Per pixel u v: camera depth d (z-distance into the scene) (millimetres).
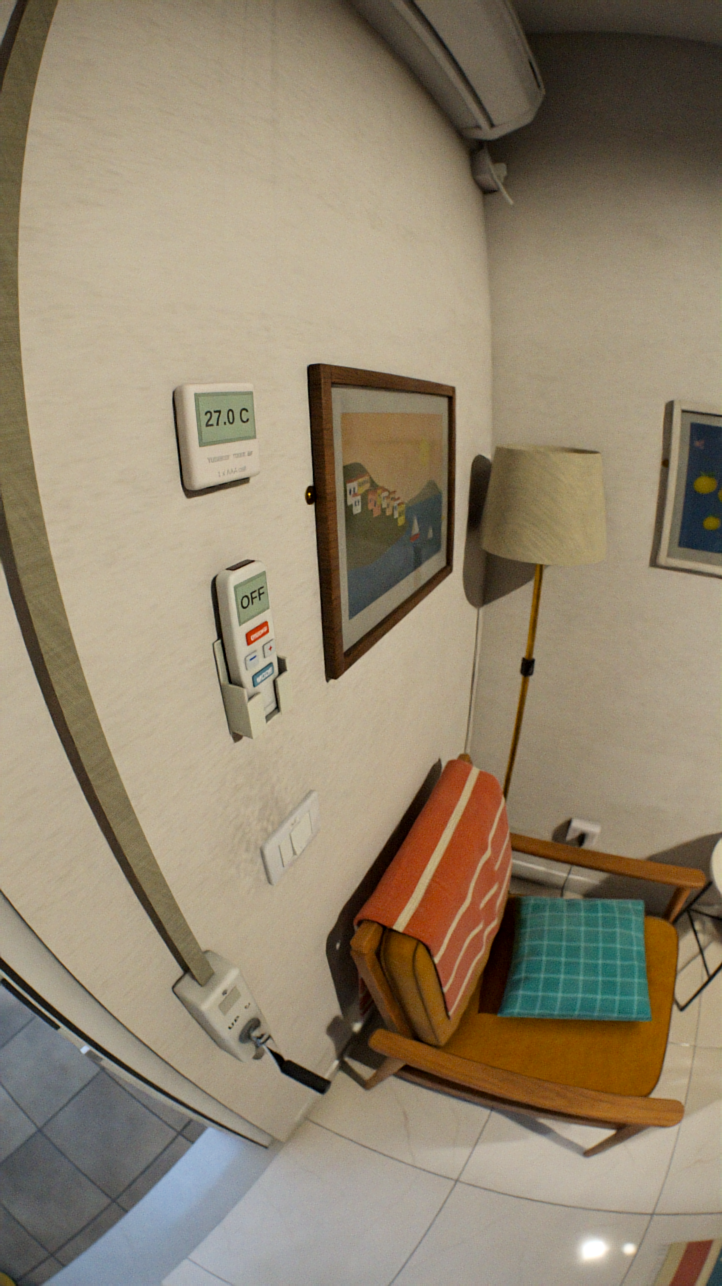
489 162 734
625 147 639
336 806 689
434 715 1073
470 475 1017
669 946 902
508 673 1378
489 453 1146
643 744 1235
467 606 1168
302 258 396
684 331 798
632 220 734
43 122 145
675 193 644
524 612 1282
